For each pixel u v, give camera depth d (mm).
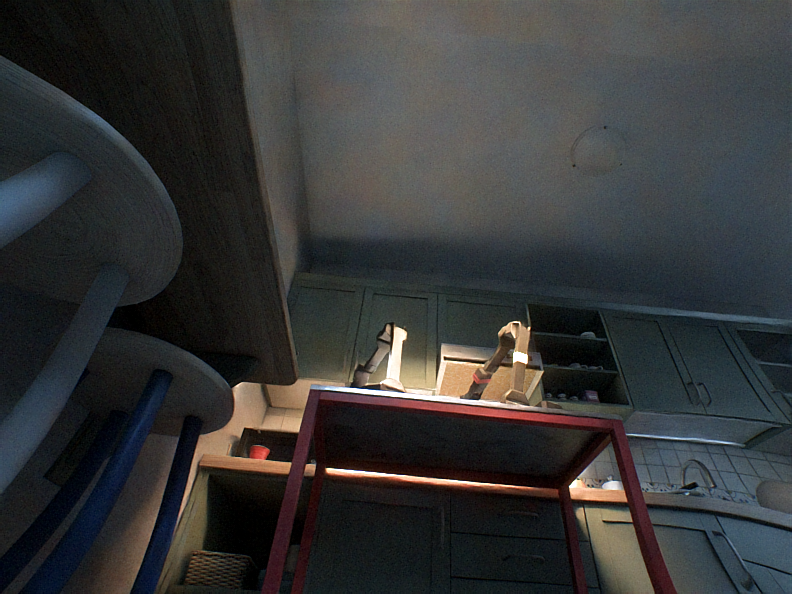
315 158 2678
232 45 589
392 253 3185
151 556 659
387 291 2665
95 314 489
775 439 2355
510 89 2319
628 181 2661
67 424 912
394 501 1564
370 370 1832
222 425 830
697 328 2663
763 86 2251
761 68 2198
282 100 2173
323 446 1445
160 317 1028
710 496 2258
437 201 2845
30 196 374
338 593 1359
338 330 2433
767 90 2265
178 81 629
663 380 2367
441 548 1457
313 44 2214
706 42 2076
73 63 626
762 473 2378
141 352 666
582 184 2697
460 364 2212
